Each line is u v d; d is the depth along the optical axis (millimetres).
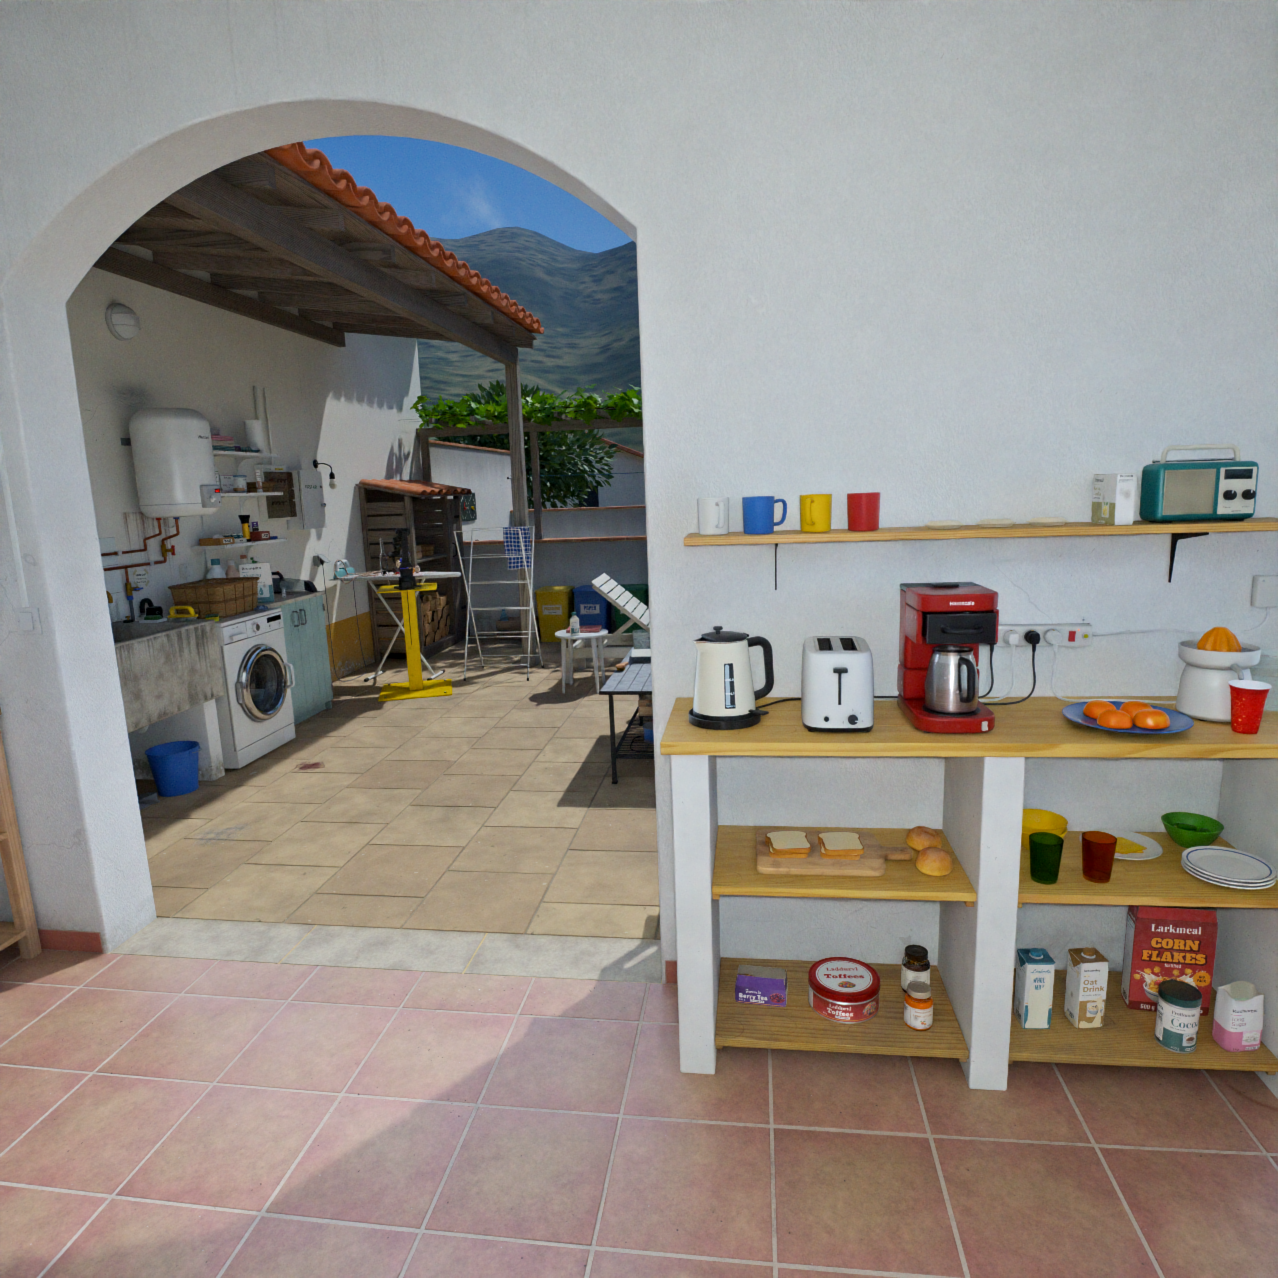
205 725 4448
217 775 4531
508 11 2073
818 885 2003
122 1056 2249
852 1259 1581
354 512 7295
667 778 2387
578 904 3013
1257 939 2011
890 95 1990
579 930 2833
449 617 8392
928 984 2232
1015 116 1961
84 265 2573
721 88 2039
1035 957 2063
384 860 3439
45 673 2614
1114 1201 1679
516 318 6256
